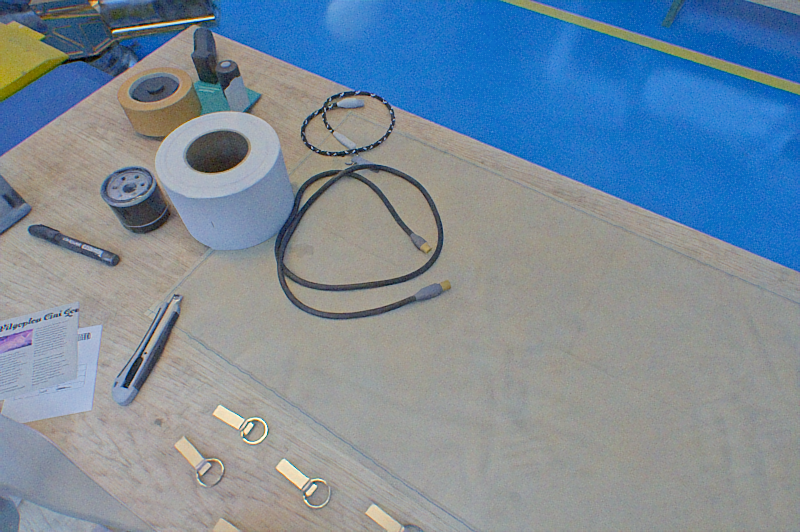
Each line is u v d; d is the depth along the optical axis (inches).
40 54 54.70
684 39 97.86
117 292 26.06
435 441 21.94
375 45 97.04
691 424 22.31
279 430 22.24
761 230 72.78
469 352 24.18
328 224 28.39
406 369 23.73
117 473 21.28
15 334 24.76
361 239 27.82
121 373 23.17
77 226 28.40
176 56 36.84
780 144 82.25
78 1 76.75
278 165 25.69
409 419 22.45
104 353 24.23
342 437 22.04
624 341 24.48
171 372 23.70
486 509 20.47
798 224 73.35
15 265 26.98
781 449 21.72
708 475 21.16
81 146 31.84
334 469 21.35
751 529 20.06
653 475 21.16
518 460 21.49
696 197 76.17
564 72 92.45
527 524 20.18
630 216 28.70
